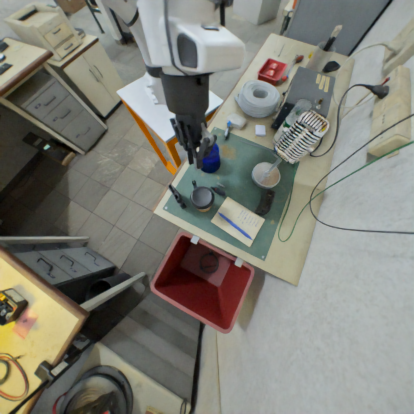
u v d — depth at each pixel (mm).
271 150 464
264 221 395
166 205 408
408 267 174
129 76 1890
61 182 1412
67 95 1115
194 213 401
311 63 523
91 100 1390
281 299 386
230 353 495
